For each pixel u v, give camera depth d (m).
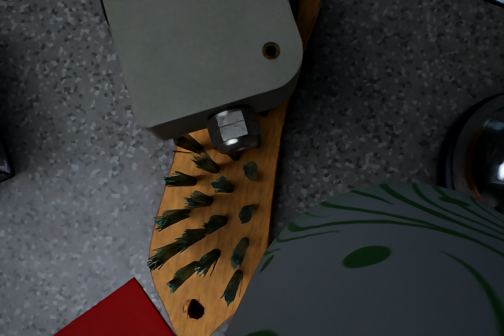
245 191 0.217
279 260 0.059
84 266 0.237
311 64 0.234
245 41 0.140
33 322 0.238
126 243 0.236
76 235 0.237
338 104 0.234
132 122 0.237
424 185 0.068
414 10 0.233
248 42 0.140
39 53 0.240
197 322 0.216
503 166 0.189
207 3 0.141
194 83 0.140
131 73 0.141
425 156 0.232
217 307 0.216
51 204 0.238
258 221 0.216
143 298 0.234
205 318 0.216
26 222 0.239
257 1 0.140
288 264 0.054
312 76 0.234
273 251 0.067
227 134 0.144
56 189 0.238
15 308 0.238
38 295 0.238
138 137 0.237
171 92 0.141
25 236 0.238
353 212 0.059
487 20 0.231
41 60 0.240
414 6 0.233
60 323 0.237
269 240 0.234
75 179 0.238
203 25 0.141
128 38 0.141
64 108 0.239
